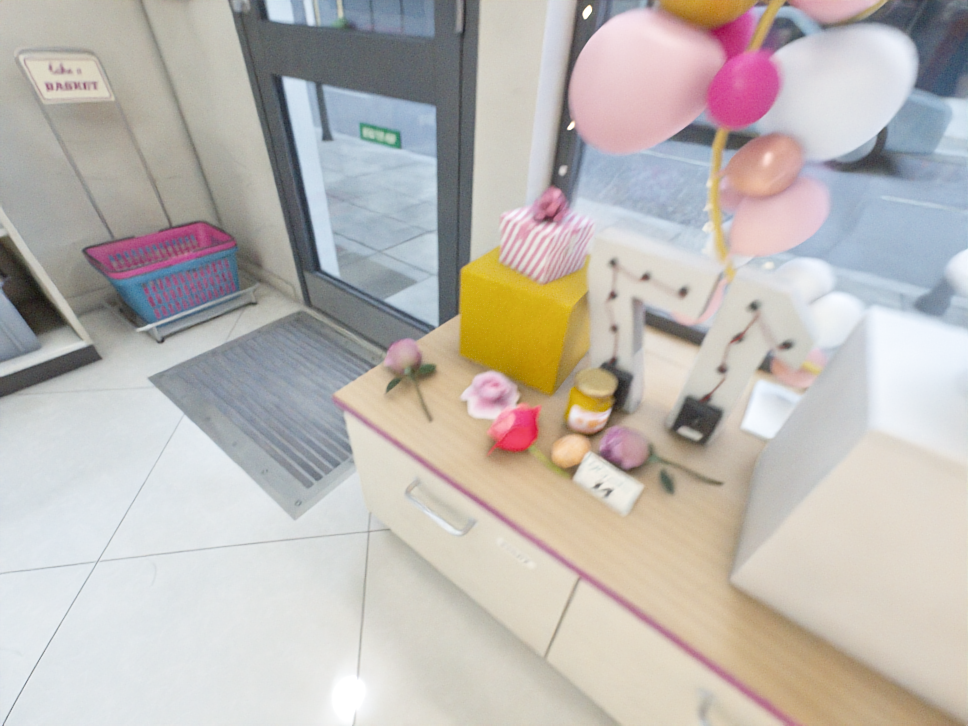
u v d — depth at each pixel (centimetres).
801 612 50.3
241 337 163.2
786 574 48.9
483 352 84.4
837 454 40.7
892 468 37.0
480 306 78.6
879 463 37.4
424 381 81.7
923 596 40.9
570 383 83.8
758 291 56.8
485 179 98.1
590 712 80.0
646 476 67.1
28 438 121.4
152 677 80.5
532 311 72.6
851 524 41.5
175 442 123.0
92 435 123.3
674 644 50.5
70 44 139.9
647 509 62.4
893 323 50.0
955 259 38.9
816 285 65.2
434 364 84.8
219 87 145.2
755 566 51.0
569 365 82.6
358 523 106.8
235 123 149.8
